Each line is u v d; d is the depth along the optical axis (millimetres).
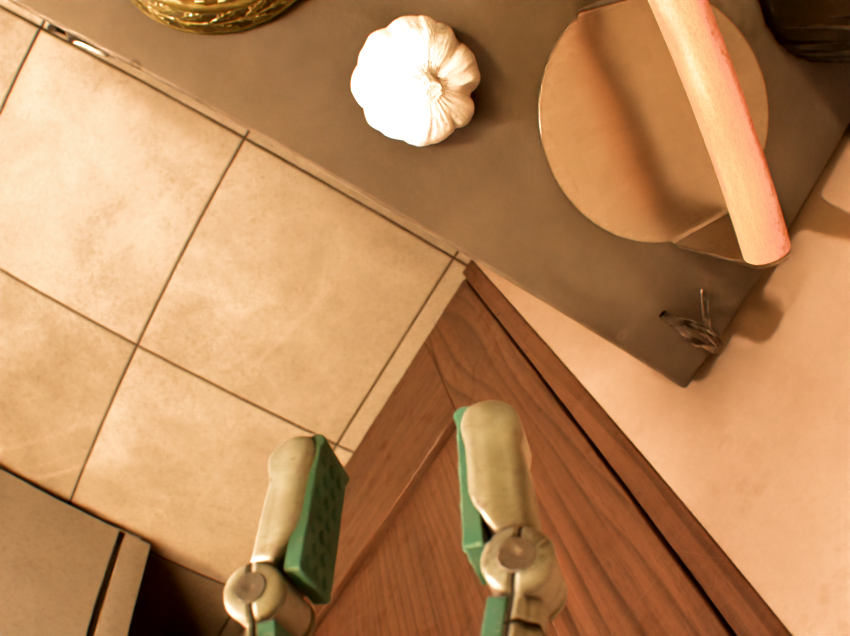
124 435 909
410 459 776
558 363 589
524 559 114
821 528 290
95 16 292
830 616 261
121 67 756
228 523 980
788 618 281
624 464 448
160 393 898
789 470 326
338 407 948
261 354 905
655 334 399
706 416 402
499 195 357
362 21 317
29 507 848
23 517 824
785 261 399
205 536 981
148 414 905
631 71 344
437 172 348
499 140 348
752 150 289
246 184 831
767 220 302
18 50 721
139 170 801
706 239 364
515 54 334
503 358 694
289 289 884
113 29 296
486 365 721
